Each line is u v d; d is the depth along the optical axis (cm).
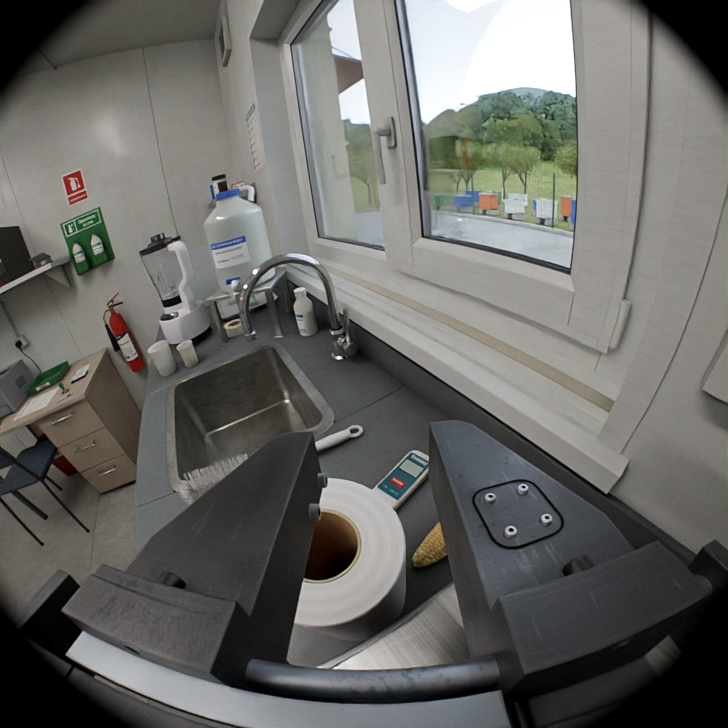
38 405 100.3
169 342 92.7
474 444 8.4
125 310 155.2
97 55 77.3
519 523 5.1
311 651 22.5
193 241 165.2
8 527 95.8
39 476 90.2
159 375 81.4
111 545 102.7
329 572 28.2
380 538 18.8
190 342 83.5
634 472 23.5
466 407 48.4
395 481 42.1
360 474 46.5
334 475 46.8
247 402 91.3
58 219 107.2
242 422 91.0
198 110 127.3
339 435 52.1
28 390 107.2
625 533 23.8
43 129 80.2
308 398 67.0
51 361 131.7
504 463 7.2
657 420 20.2
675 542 18.0
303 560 6.9
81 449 111.0
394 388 64.7
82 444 114.0
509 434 40.7
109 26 63.4
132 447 143.9
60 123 84.5
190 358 82.0
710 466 15.1
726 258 11.4
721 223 10.9
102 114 96.5
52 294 120.2
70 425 107.2
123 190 125.2
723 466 13.9
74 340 138.7
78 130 92.7
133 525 116.0
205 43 105.9
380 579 15.9
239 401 89.6
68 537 100.9
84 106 88.1
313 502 9.1
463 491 6.5
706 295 13.6
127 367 168.5
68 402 102.3
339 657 11.7
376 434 53.9
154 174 132.1
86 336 143.5
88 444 116.2
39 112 74.6
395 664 9.2
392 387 65.1
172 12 72.5
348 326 68.0
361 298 71.5
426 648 9.4
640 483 22.8
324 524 22.6
